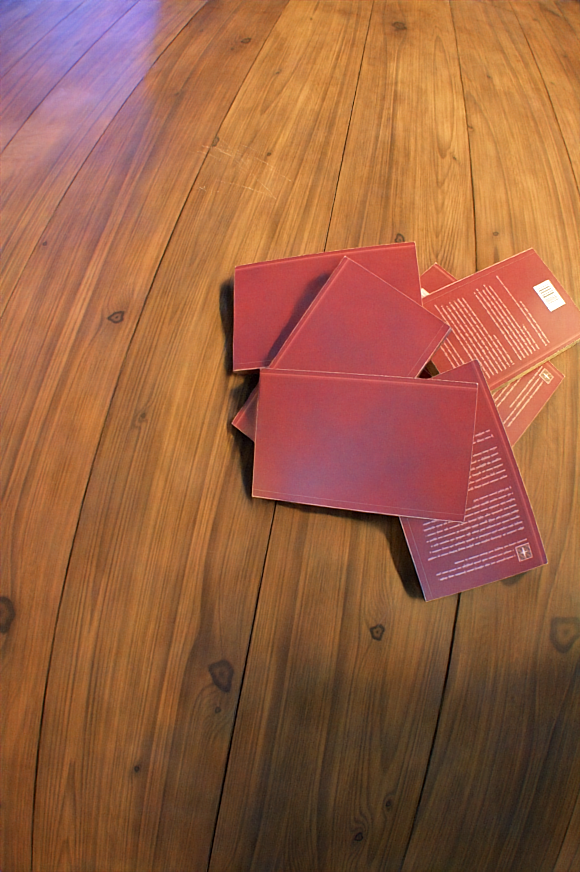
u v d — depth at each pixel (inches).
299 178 22.42
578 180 23.88
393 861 12.67
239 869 12.46
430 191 22.50
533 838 12.75
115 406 18.17
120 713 14.42
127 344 19.07
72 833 12.48
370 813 13.44
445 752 14.26
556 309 17.27
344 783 13.86
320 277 17.61
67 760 13.60
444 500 14.64
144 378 18.59
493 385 16.46
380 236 21.29
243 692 14.94
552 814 13.10
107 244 20.80
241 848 12.81
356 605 16.06
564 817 12.99
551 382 17.48
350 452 15.46
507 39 30.34
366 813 13.44
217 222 21.29
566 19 34.71
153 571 16.21
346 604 16.07
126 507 16.91
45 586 15.78
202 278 20.20
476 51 28.77
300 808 13.49
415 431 14.83
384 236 21.30
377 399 15.13
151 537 16.60
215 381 18.63
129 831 12.77
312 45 27.52
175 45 27.46
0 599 15.47
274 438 16.19
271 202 21.79
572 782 13.56
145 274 20.23
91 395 18.29
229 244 20.86
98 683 14.74
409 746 14.36
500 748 14.25
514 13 33.33
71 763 13.57
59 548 16.28
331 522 17.01
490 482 14.86
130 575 16.12
